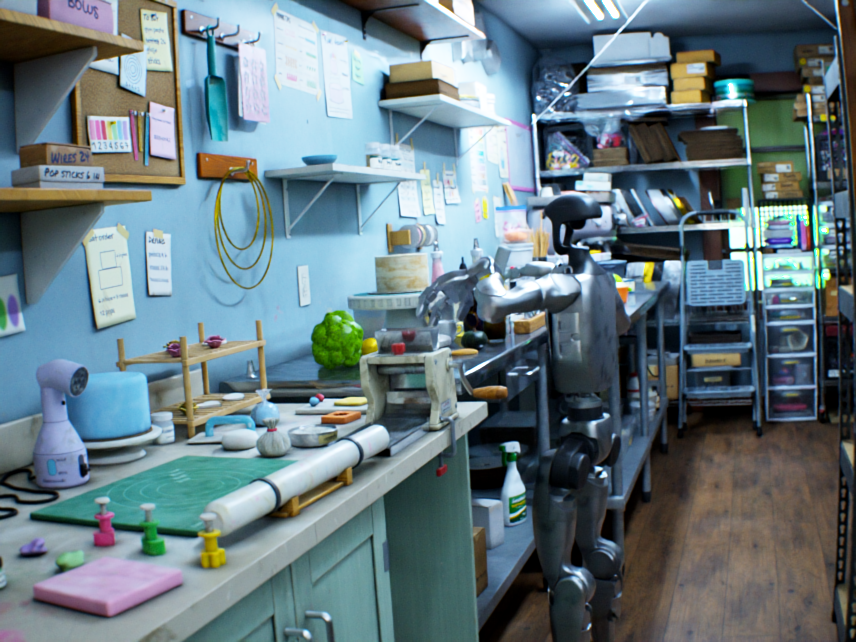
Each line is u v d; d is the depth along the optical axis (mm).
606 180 5556
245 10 2625
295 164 2908
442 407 1883
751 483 4521
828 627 2774
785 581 3214
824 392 5678
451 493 2159
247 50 2553
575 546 3852
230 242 2465
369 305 2734
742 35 6055
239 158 2559
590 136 6082
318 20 3090
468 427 1997
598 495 2576
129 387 1710
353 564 1478
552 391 5811
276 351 2755
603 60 5872
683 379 5697
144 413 1745
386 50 3682
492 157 5147
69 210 1720
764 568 3369
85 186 1689
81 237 1717
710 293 5656
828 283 5603
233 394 2203
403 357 1853
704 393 5559
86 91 1942
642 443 4239
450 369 1941
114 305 2037
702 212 5717
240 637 1131
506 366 2611
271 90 2769
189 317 2329
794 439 5330
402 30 3818
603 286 2412
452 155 4458
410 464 1659
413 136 3947
